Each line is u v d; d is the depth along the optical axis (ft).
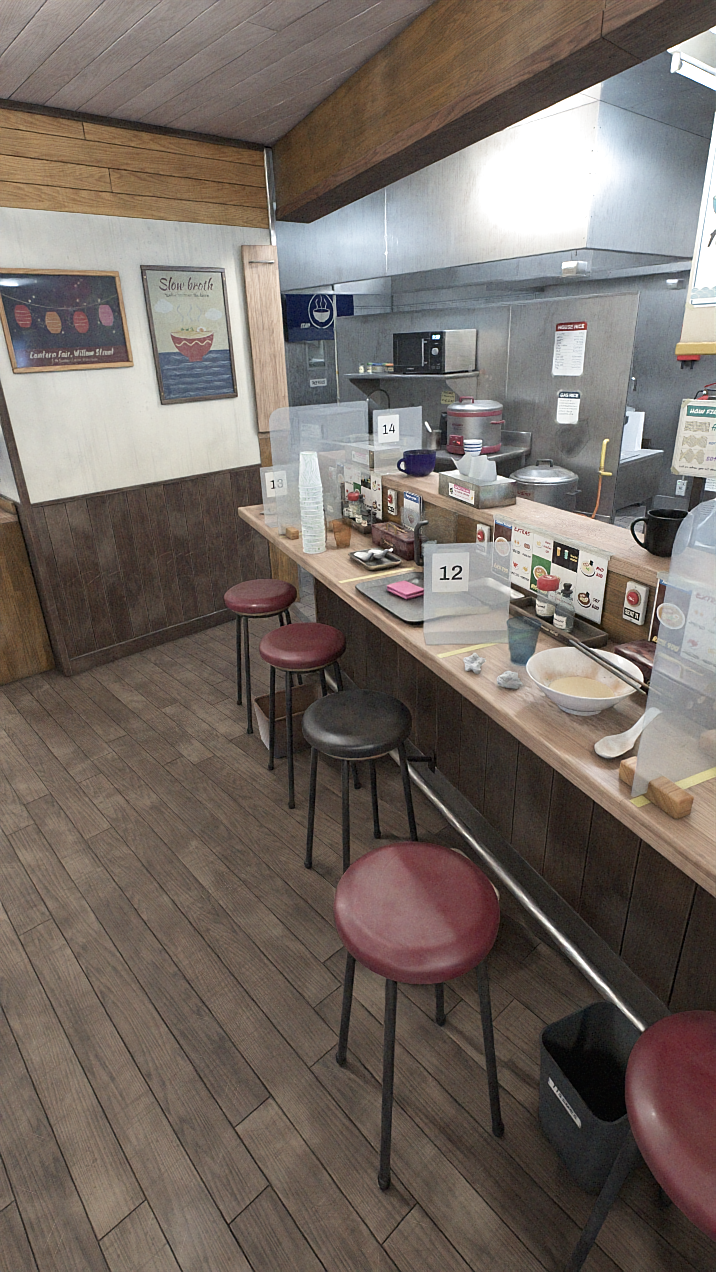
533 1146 4.450
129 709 10.110
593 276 16.652
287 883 6.713
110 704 10.279
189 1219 4.159
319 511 7.121
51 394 9.823
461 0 6.119
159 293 10.426
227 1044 5.191
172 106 8.956
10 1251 4.048
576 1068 4.623
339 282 14.155
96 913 6.460
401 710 5.923
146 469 11.132
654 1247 3.935
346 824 5.846
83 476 10.473
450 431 13.827
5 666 10.980
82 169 9.263
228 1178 4.355
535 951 5.852
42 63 7.477
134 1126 4.671
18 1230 4.144
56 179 9.090
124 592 11.500
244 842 7.294
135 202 9.838
